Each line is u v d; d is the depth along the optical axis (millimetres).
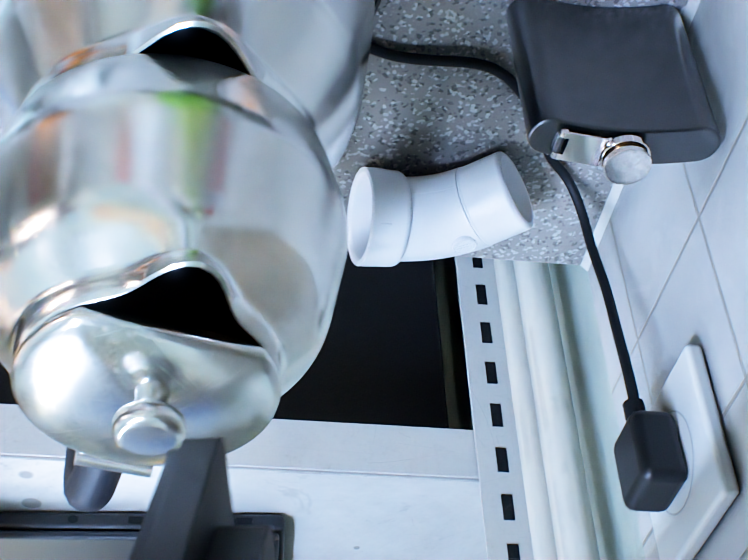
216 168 403
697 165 624
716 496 551
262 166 413
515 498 849
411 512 888
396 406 979
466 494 872
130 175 394
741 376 557
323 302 431
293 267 413
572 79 596
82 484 479
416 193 699
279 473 844
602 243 766
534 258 788
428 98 686
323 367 997
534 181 737
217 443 167
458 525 904
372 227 685
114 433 392
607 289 691
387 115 694
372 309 1042
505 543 825
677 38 623
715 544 572
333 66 489
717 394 581
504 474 861
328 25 485
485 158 702
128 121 405
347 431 869
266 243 404
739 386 558
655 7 640
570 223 765
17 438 828
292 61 469
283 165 420
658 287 666
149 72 423
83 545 863
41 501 862
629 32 628
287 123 434
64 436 428
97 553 872
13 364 403
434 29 650
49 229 394
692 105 589
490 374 917
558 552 715
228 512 172
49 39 460
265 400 418
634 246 708
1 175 417
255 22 458
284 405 968
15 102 476
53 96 424
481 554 938
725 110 594
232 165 406
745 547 541
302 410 967
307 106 476
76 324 387
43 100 426
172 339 395
